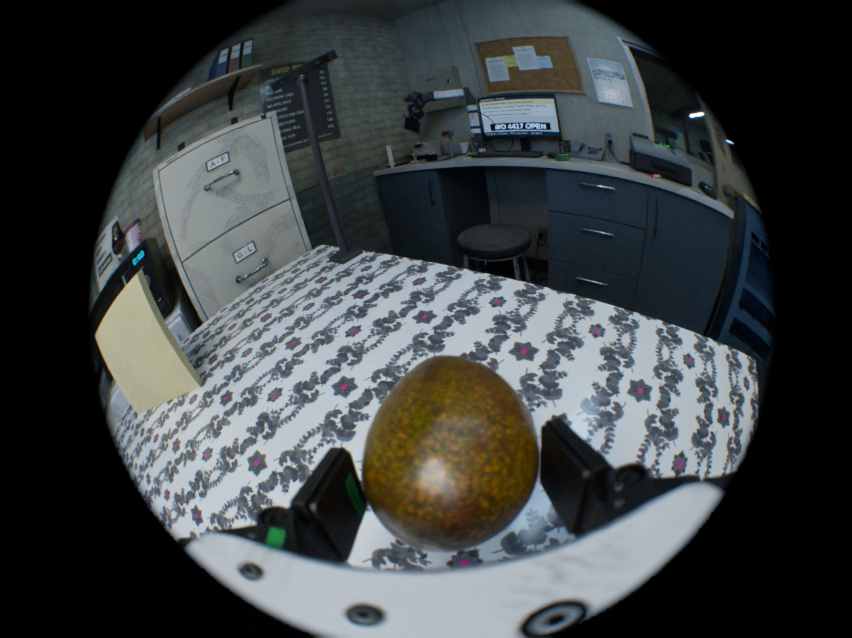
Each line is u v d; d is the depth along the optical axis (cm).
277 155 66.3
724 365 17.0
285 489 18.6
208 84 42.4
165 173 35.4
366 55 122.4
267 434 24.1
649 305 105.0
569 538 12.1
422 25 114.1
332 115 128.5
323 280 53.3
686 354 21.4
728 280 68.3
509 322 33.2
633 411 19.1
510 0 64.6
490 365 28.2
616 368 23.7
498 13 81.5
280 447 22.7
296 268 63.3
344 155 148.5
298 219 81.0
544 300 35.5
